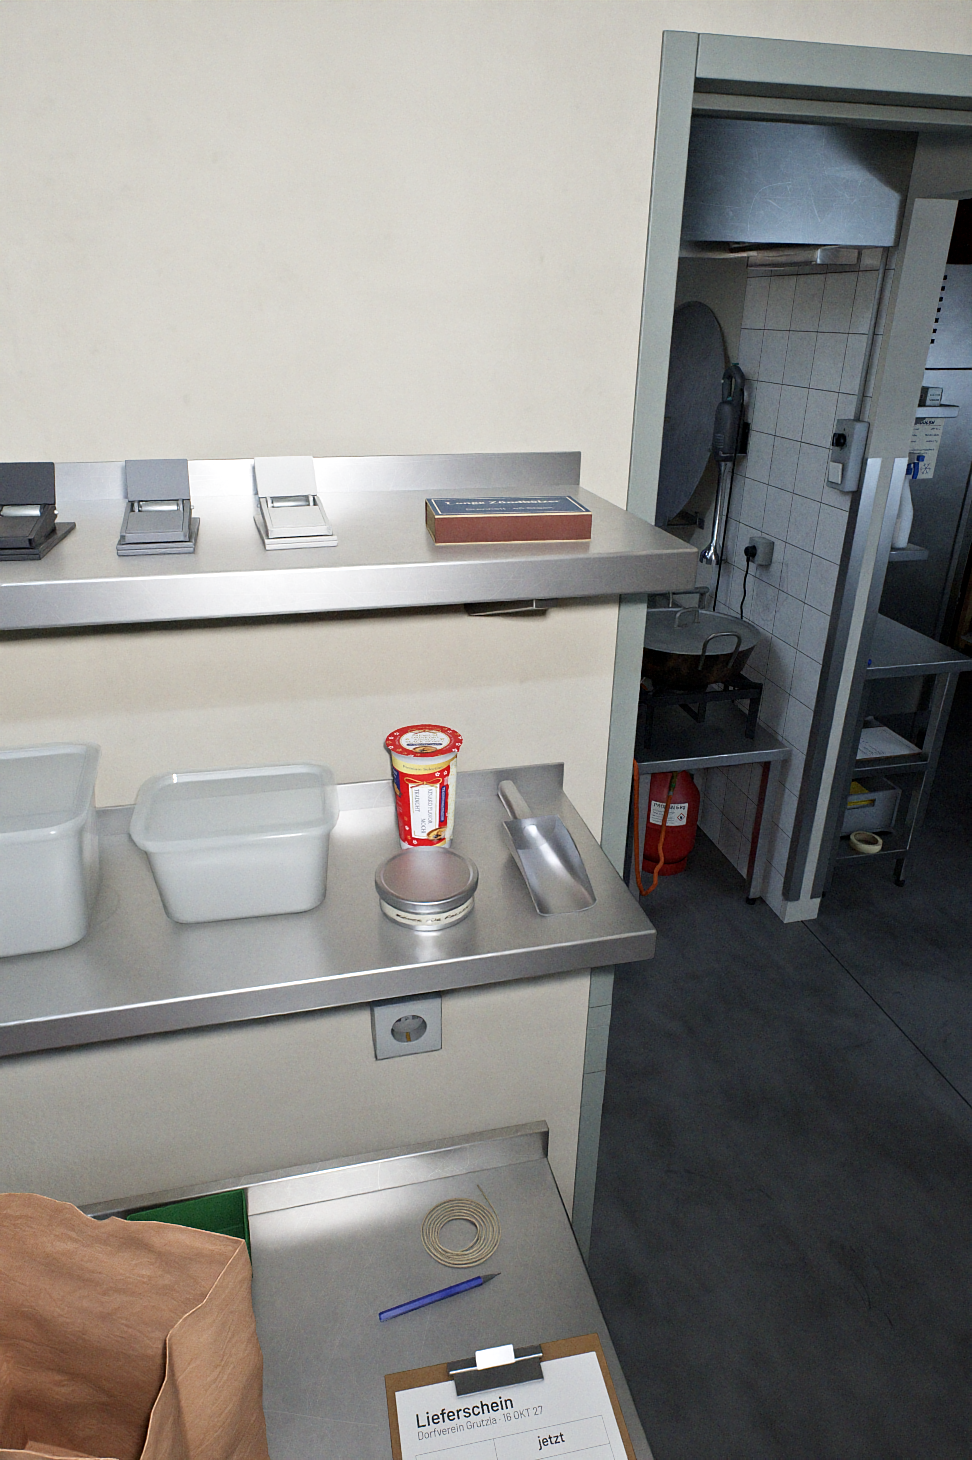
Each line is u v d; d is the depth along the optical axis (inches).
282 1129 43.22
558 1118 47.25
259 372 29.81
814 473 105.09
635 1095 93.38
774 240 85.63
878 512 98.54
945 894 126.40
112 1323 30.30
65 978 27.49
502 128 28.59
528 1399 36.12
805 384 105.31
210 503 29.62
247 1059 41.07
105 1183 42.08
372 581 23.01
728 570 126.49
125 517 24.02
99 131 26.29
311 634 33.78
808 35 29.51
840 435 95.99
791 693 113.69
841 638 103.93
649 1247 78.24
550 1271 41.13
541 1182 45.33
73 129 26.14
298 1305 39.61
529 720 37.36
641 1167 85.54
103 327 28.29
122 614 21.92
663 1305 73.68
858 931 118.60
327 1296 39.98
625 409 33.08
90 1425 33.56
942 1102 93.00
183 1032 39.67
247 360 29.59
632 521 27.82
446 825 33.59
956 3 30.14
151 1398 31.72
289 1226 43.00
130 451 29.88
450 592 23.60
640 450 33.66
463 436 32.14
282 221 28.24
